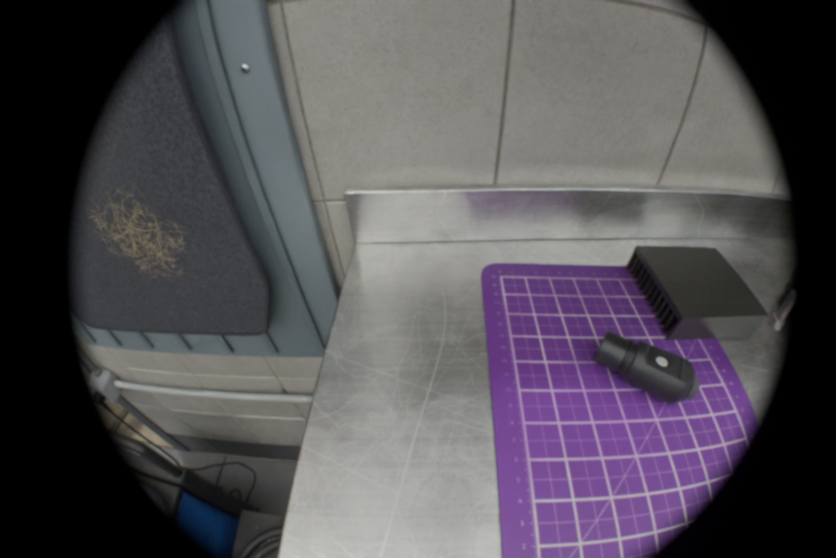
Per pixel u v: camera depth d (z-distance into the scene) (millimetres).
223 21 228
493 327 284
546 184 351
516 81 288
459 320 296
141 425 1036
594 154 334
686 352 256
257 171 319
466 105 302
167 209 307
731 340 266
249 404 715
